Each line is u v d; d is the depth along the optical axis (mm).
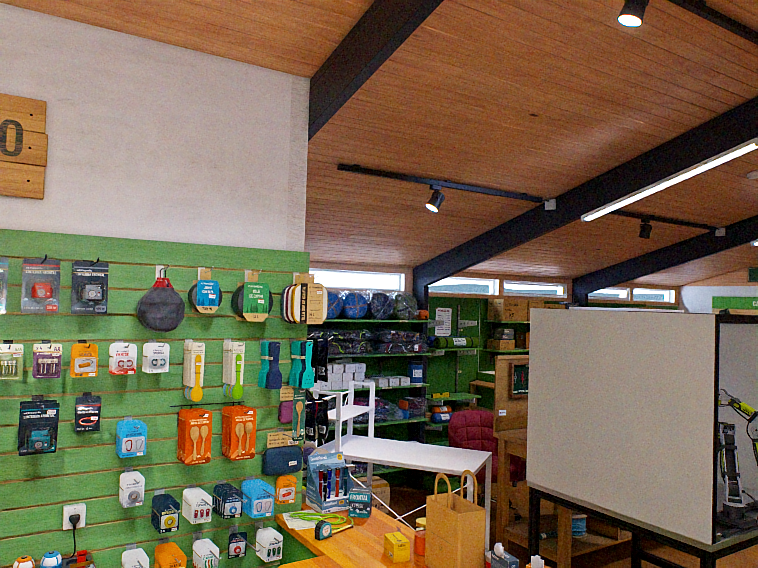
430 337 6215
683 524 2824
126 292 2385
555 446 3469
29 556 2082
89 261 2319
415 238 5318
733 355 3710
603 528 4473
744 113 3548
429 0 2090
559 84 3138
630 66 3042
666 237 6192
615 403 3152
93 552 2317
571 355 3399
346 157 3663
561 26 2671
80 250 2298
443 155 3785
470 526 2085
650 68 3081
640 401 3033
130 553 2324
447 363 6486
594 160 4116
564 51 2855
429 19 2528
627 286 8163
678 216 5558
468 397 6264
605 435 3194
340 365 5409
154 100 2465
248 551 2648
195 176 2552
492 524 5164
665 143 3951
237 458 2468
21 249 2195
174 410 2481
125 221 2403
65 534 2266
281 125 2762
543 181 4378
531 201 4637
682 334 2864
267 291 2588
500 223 5181
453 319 6534
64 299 2268
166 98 2490
